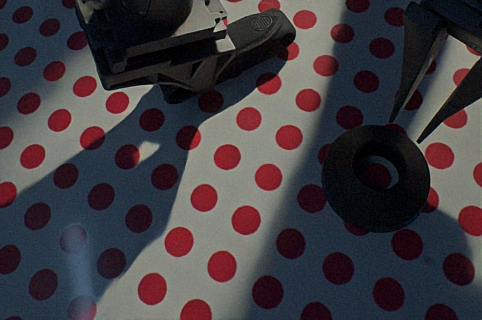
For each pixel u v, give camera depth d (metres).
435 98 0.455
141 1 0.359
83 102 0.490
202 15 0.394
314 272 0.389
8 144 0.474
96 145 0.464
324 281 0.384
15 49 0.532
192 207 0.425
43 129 0.478
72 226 0.426
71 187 0.445
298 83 0.477
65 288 0.400
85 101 0.490
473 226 0.394
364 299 0.375
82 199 0.438
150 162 0.450
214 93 0.481
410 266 0.384
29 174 0.455
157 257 0.406
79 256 0.413
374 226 0.390
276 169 0.435
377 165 0.428
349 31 0.502
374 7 0.514
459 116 0.443
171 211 0.425
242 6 0.532
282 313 0.376
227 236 0.410
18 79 0.512
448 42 0.484
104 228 0.423
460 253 0.385
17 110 0.492
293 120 0.458
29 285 0.404
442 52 0.479
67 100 0.493
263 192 0.426
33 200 0.442
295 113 0.461
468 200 0.405
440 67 0.471
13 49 0.533
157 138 0.462
